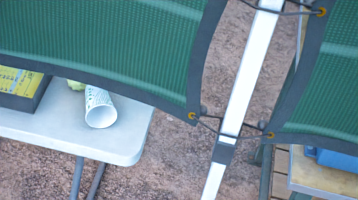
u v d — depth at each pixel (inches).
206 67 106.11
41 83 55.40
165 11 35.97
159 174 87.84
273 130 41.01
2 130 54.21
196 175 88.64
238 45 111.70
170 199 84.96
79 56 41.03
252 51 35.10
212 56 108.47
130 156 53.41
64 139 53.71
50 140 53.76
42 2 37.86
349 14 33.31
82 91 58.26
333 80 36.71
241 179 89.27
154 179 87.07
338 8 32.98
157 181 86.89
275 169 81.09
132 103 58.03
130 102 58.09
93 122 55.24
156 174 87.76
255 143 94.80
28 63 42.02
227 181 88.64
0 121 54.19
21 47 41.15
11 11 38.81
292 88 37.60
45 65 42.02
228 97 101.42
